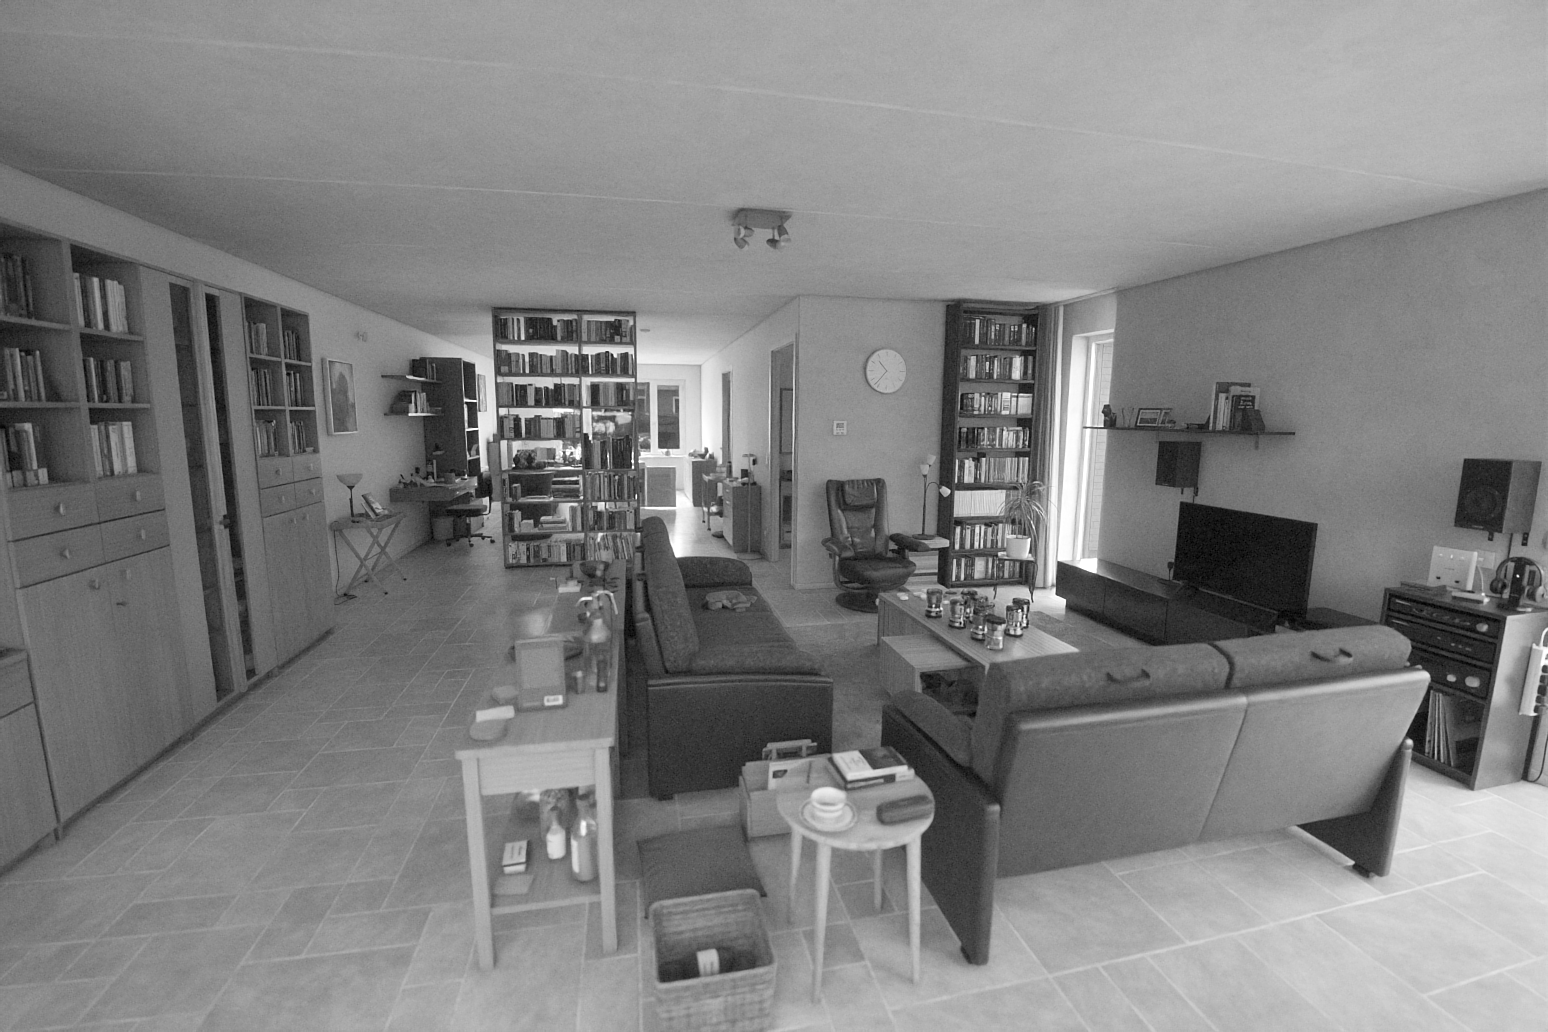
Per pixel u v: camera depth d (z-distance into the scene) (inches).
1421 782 110.97
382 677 155.34
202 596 127.28
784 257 171.51
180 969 71.26
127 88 78.92
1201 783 76.44
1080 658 73.61
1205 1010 67.94
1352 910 81.65
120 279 109.98
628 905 83.62
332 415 219.85
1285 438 156.09
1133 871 90.10
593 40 71.11
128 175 108.50
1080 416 237.98
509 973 72.70
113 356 111.38
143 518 111.28
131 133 92.00
